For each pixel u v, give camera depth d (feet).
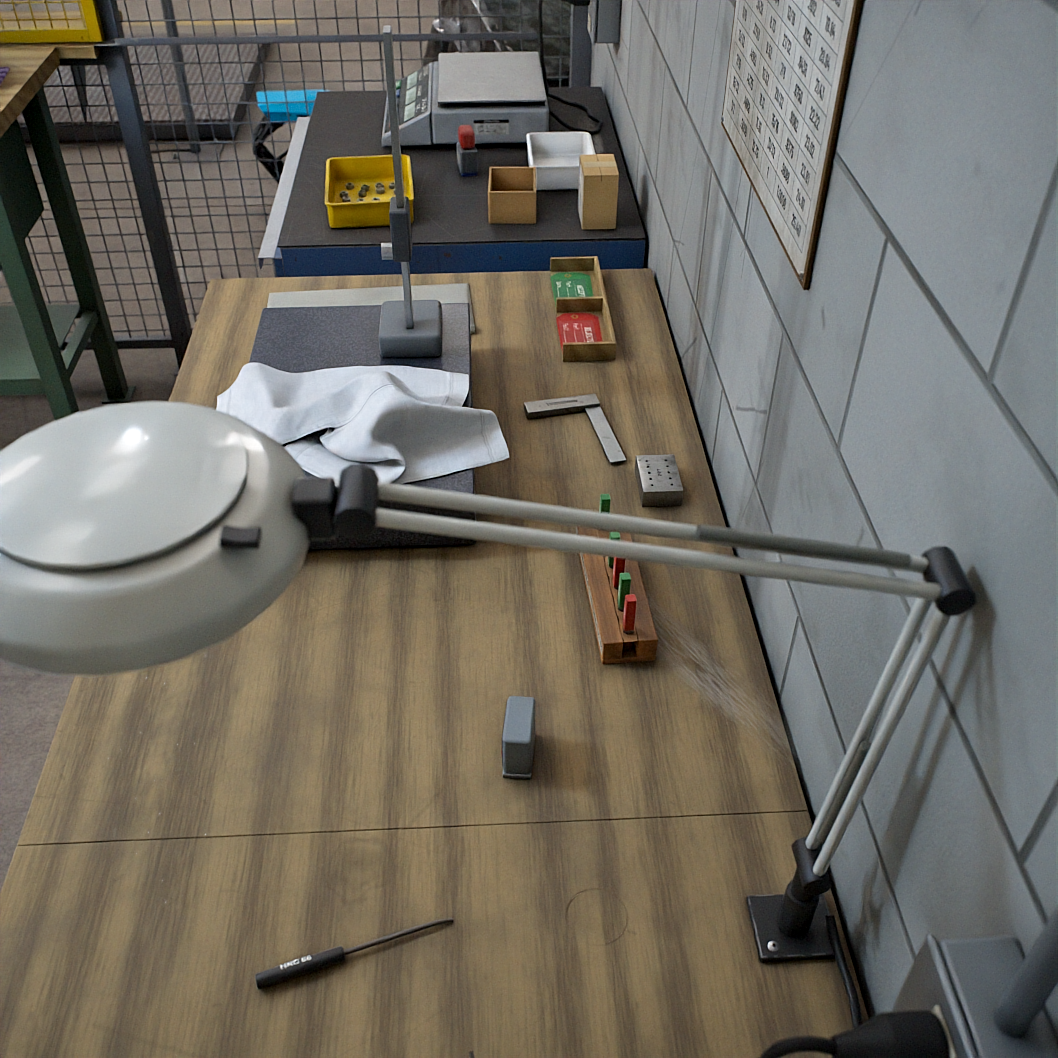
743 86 3.985
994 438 2.177
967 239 2.267
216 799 3.489
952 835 2.439
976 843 2.319
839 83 2.958
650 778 3.551
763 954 3.070
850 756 2.681
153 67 16.579
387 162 6.820
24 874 3.287
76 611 1.779
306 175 6.971
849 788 2.694
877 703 2.548
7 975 3.049
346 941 3.126
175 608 1.813
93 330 9.892
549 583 4.239
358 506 1.966
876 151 2.758
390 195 6.716
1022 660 2.094
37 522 1.873
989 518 2.210
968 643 2.326
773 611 3.891
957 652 2.382
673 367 5.400
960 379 2.322
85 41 8.611
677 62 5.327
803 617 3.526
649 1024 2.947
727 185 4.374
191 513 1.892
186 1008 2.979
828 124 3.057
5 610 1.795
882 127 2.713
